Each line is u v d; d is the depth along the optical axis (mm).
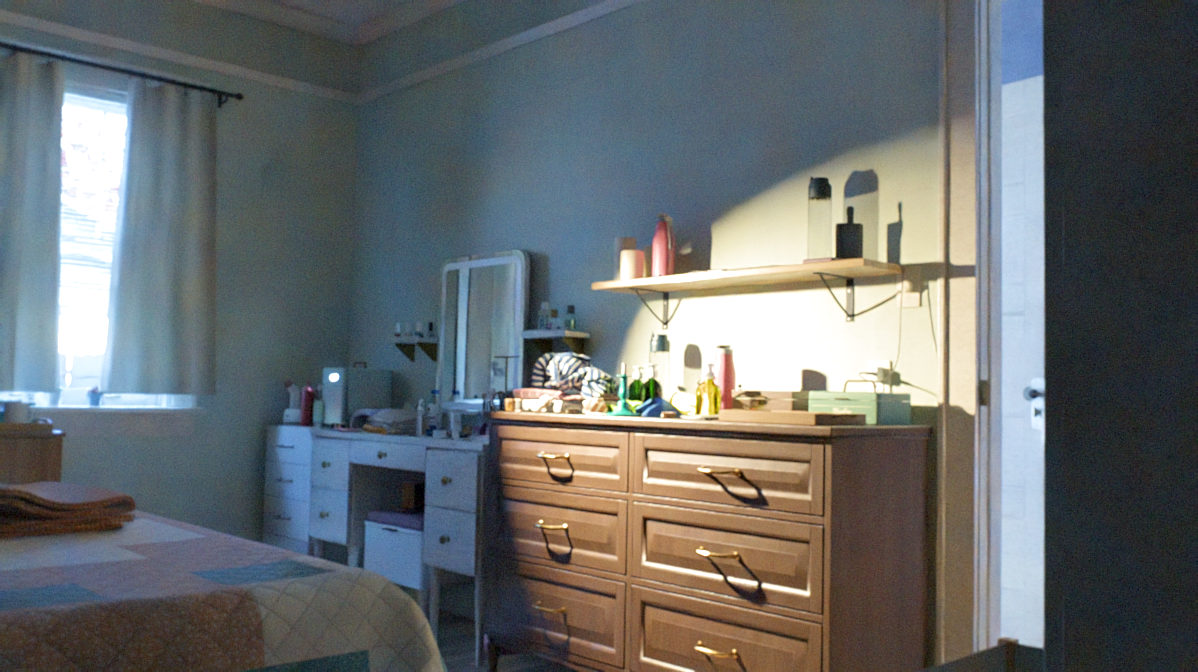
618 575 2946
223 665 1561
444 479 3544
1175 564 651
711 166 3417
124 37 4359
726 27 3403
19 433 3651
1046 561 716
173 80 4387
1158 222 670
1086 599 690
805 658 2479
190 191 4376
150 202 4332
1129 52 689
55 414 4123
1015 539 3754
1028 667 1480
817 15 3139
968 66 2752
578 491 3088
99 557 1970
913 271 2851
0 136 3963
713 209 3401
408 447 3772
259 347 4742
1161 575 657
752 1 3328
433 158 4616
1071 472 702
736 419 2688
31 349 4001
